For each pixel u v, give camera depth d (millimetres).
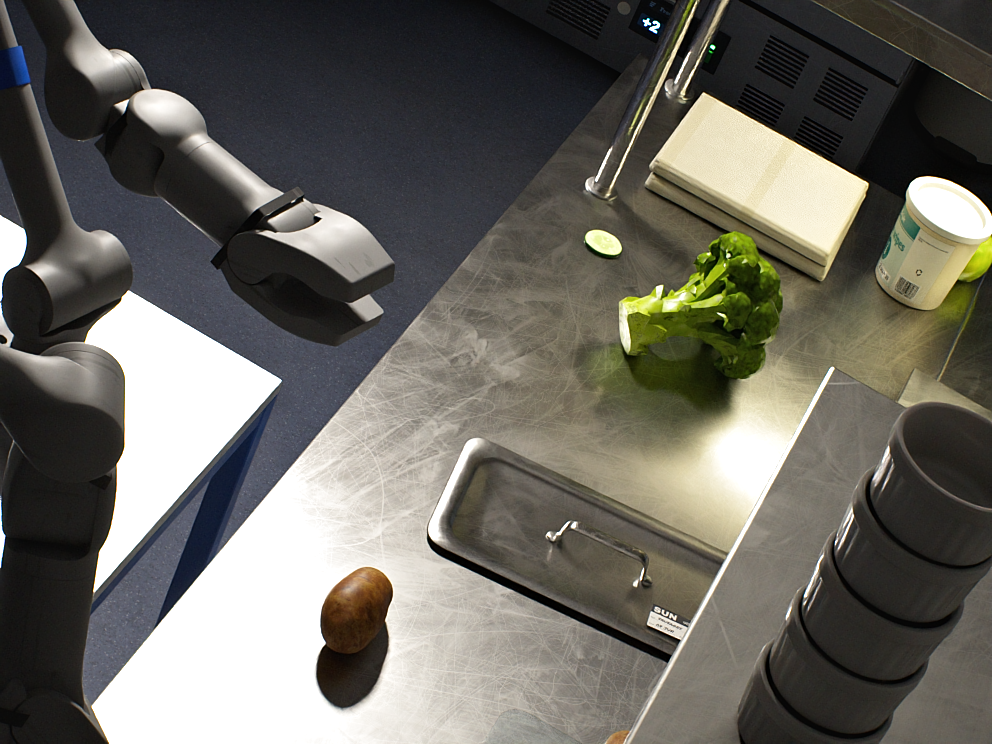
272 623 2272
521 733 2279
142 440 2363
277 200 2140
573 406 2660
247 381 2479
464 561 2423
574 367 2711
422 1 4981
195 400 2432
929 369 2948
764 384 2809
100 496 1695
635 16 4887
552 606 2419
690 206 3010
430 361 2632
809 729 1185
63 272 2286
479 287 2757
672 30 2841
